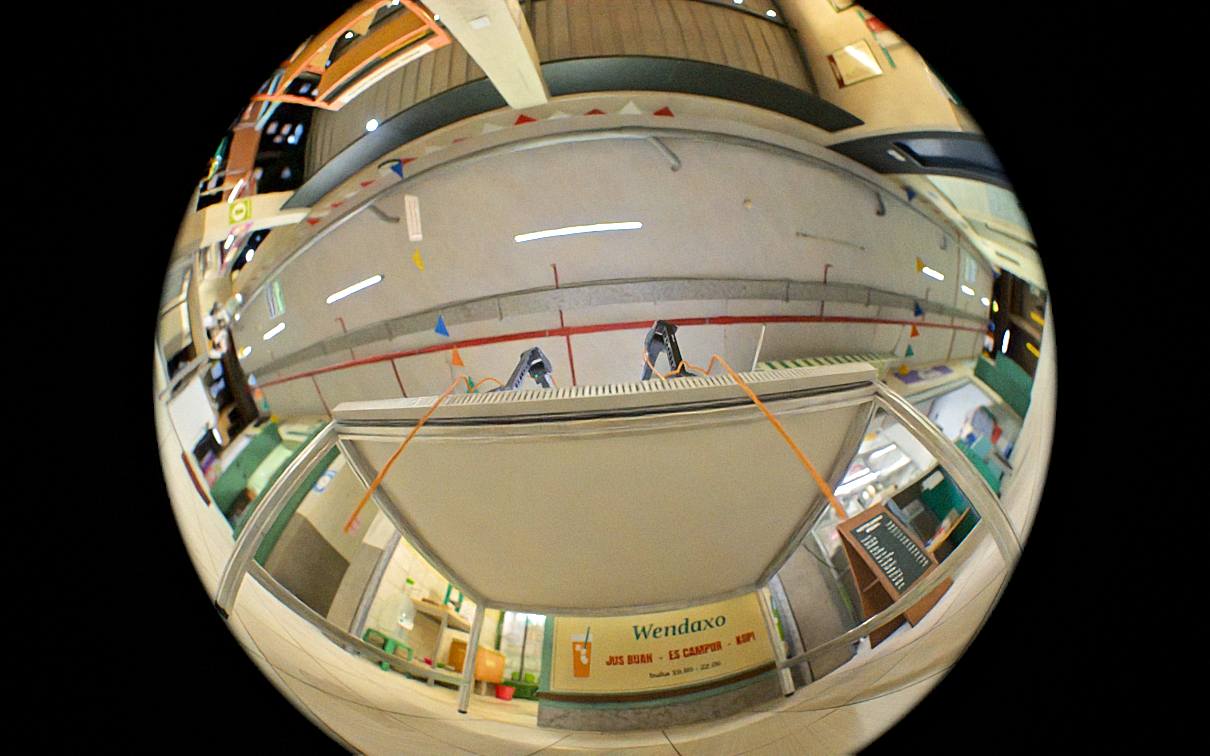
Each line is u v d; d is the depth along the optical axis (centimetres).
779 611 98.6
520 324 273.4
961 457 20.6
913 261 218.4
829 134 139.8
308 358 264.3
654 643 101.5
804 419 57.3
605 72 114.9
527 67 93.5
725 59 120.6
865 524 90.3
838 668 45.2
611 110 174.1
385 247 223.7
